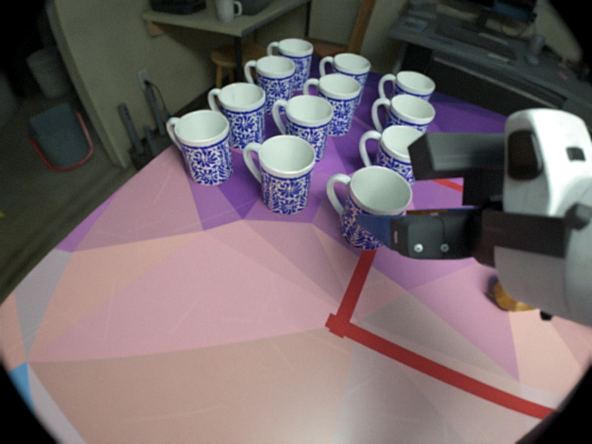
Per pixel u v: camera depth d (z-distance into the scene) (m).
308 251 0.425
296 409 0.299
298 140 0.438
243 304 0.369
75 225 1.400
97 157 1.725
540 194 0.147
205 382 0.309
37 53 1.995
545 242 0.136
